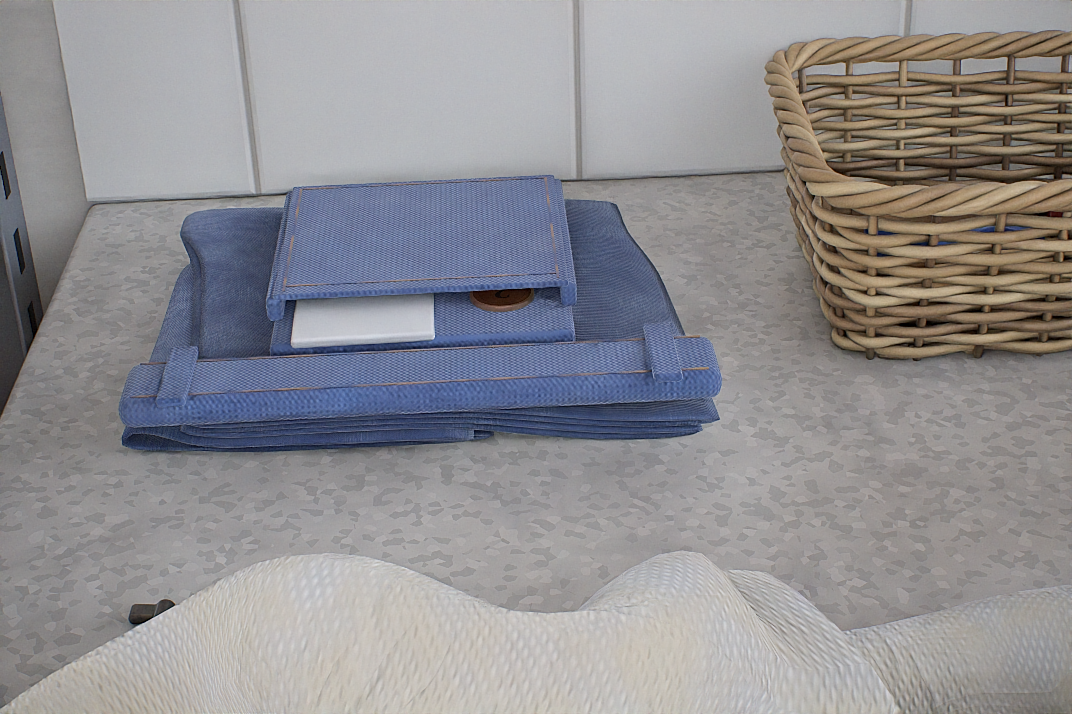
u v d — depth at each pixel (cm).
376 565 35.7
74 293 73.1
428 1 77.0
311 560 35.8
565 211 70.8
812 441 61.3
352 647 35.3
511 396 60.2
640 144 80.9
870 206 61.0
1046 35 74.2
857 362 66.1
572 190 80.8
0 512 59.0
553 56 78.6
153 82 78.3
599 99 79.7
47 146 80.2
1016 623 43.0
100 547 57.0
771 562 55.2
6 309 83.5
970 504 57.7
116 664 37.7
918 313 63.8
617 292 69.5
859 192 61.1
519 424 61.2
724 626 34.5
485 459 60.9
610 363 61.0
